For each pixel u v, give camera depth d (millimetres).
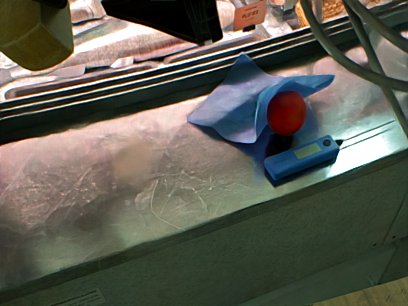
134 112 720
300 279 971
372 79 322
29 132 687
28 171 652
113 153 677
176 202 639
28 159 662
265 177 669
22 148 671
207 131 709
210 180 662
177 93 746
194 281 762
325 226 813
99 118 709
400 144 711
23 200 627
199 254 702
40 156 666
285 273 897
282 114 654
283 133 674
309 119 732
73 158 668
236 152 691
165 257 668
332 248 901
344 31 813
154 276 696
